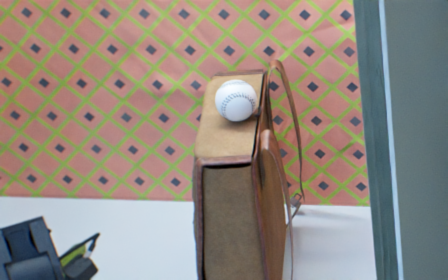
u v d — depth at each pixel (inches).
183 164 106.03
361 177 104.24
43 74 103.07
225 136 88.19
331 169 104.22
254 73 94.95
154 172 106.90
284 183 88.24
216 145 87.35
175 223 105.70
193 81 101.43
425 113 74.67
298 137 98.18
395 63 62.14
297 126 97.86
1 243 76.37
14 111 105.47
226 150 86.84
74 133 105.84
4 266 76.81
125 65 101.50
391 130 61.83
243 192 86.85
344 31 97.07
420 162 72.83
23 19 100.50
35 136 106.57
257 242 88.67
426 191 76.02
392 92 61.36
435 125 80.00
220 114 91.00
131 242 104.00
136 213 107.24
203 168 86.38
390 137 62.05
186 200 108.05
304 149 103.51
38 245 76.55
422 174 73.89
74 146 106.58
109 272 101.00
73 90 103.51
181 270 100.57
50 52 101.82
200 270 89.96
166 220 106.13
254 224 88.05
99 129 105.27
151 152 105.81
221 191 86.79
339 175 104.44
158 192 108.00
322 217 104.96
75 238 104.98
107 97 103.42
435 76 79.38
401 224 65.52
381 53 59.59
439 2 80.64
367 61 60.05
